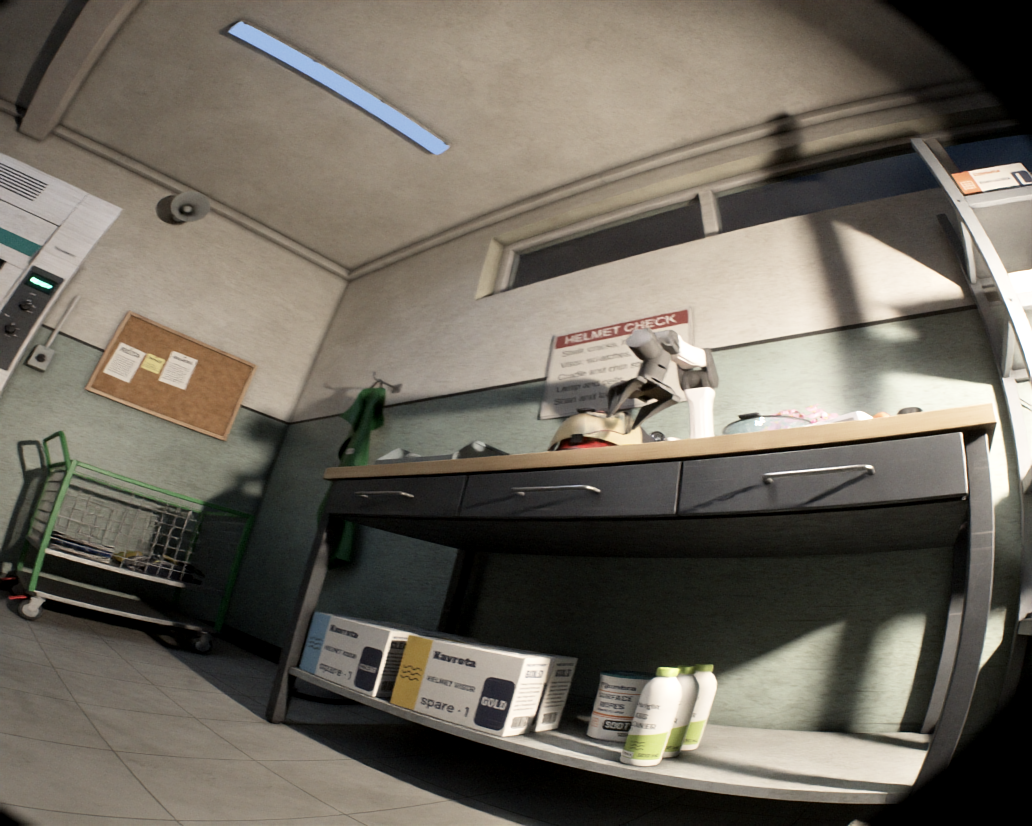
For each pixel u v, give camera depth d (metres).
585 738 0.905
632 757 0.707
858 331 1.346
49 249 1.805
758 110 1.814
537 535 1.258
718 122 1.951
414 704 1.045
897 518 0.704
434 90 2.094
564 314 2.206
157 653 1.813
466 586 1.811
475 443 1.540
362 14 1.678
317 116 2.329
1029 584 0.701
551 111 2.118
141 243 2.780
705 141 2.063
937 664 0.797
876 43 1.223
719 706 1.103
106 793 0.537
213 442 2.929
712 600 1.291
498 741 0.860
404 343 2.867
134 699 1.124
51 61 1.854
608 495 0.983
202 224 3.053
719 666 1.172
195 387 2.895
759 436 0.838
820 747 0.723
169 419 2.758
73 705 0.910
